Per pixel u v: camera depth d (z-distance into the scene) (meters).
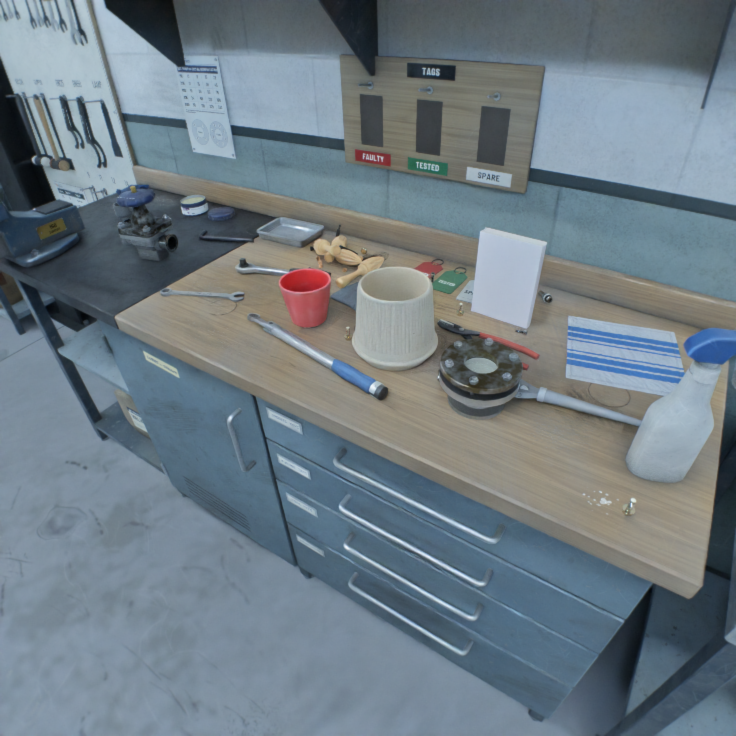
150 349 1.185
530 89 0.965
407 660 1.346
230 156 1.551
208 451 1.342
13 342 2.625
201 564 1.589
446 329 1.020
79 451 1.988
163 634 1.412
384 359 0.908
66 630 1.419
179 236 1.453
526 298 0.989
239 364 0.962
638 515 0.670
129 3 1.237
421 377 0.916
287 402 0.891
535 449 0.771
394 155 1.218
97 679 1.312
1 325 2.767
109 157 1.896
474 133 1.078
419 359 0.913
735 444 1.065
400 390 0.889
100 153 1.915
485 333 1.019
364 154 1.263
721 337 0.566
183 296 1.174
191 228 1.497
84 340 1.760
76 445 2.015
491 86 1.003
